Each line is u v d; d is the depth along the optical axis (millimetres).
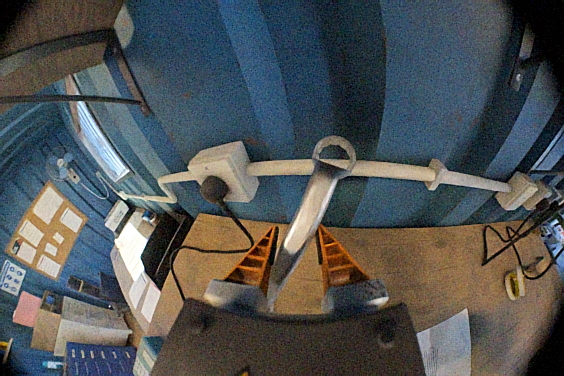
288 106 147
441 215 139
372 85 76
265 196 254
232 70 95
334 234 258
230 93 118
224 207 194
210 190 156
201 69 93
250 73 100
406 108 68
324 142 110
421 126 70
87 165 650
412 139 87
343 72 90
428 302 79
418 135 79
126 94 116
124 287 387
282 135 170
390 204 174
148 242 427
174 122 198
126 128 181
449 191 109
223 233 336
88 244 646
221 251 291
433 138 69
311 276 215
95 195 810
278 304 193
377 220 217
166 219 533
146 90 136
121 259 554
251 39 72
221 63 88
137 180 415
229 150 148
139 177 380
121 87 99
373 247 208
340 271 54
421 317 70
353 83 93
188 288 242
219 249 305
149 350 84
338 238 249
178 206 542
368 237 226
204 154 169
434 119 54
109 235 1004
